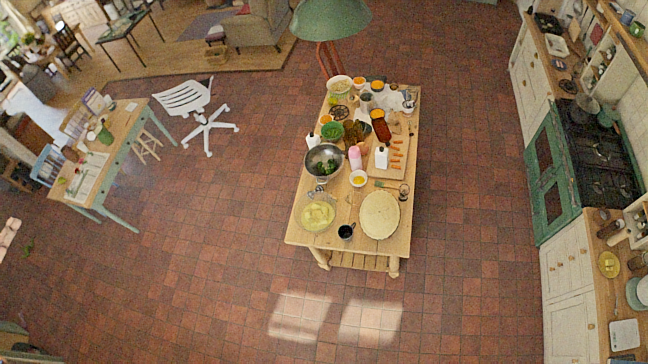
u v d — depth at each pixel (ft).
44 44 11.251
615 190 5.861
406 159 6.075
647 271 4.935
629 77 6.195
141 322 6.806
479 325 7.272
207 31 13.846
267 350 6.816
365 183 5.690
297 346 6.920
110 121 7.441
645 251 4.670
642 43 4.212
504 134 10.342
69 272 7.233
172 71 12.228
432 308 7.498
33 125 8.219
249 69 11.990
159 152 9.794
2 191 8.670
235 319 7.146
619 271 4.963
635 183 6.078
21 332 5.509
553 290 6.800
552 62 7.938
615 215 5.561
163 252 7.923
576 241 6.048
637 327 4.353
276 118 10.535
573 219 6.323
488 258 8.165
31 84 10.402
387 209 5.296
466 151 9.926
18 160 7.944
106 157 6.717
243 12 11.560
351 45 12.716
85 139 7.099
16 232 7.695
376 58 12.241
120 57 13.374
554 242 7.086
